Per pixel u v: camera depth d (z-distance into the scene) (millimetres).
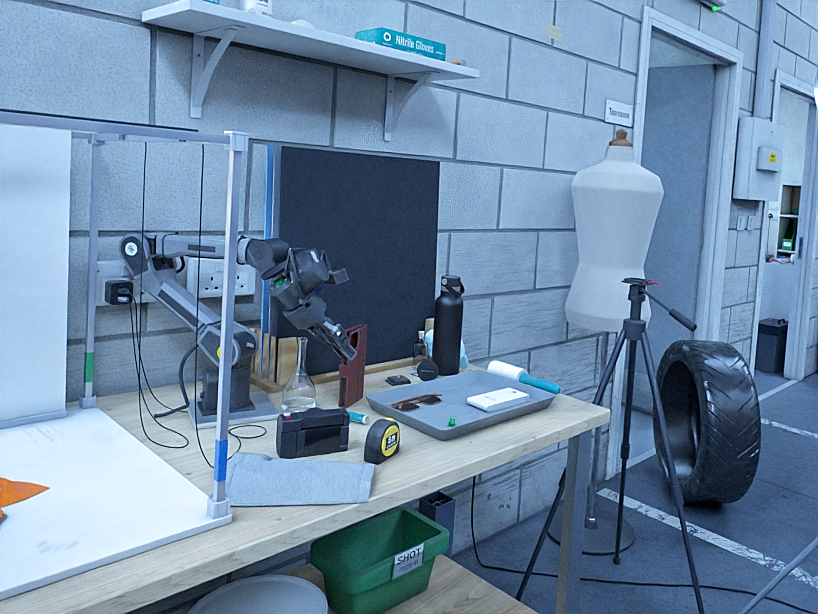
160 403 1374
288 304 1352
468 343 2276
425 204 1865
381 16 1895
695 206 3741
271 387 1522
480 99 2215
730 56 3565
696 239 3735
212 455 1180
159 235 1383
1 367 1201
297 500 1032
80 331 1402
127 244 1367
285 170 1543
